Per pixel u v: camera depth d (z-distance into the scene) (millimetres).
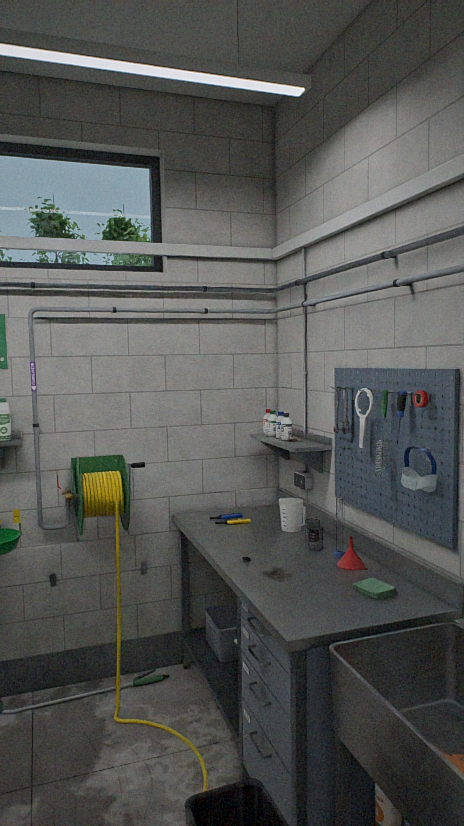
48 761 2596
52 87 2943
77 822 2249
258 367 3418
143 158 3216
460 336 1954
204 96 3181
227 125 3245
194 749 2633
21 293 2973
